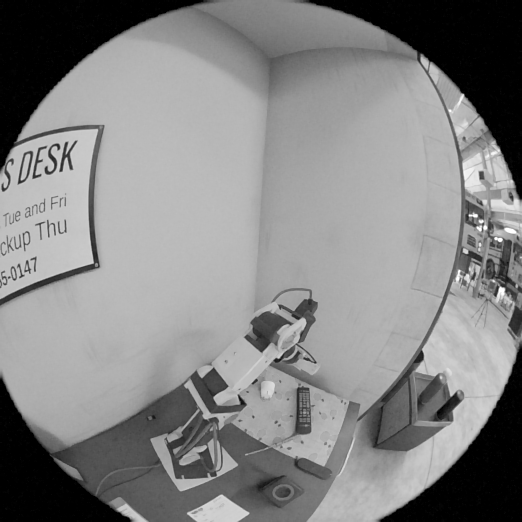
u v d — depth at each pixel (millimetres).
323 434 358
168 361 485
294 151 563
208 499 126
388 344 521
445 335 1498
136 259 343
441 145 189
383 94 237
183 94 255
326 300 660
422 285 403
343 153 459
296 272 713
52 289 160
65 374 165
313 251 645
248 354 250
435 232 333
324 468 224
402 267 446
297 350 352
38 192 80
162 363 463
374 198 450
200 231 495
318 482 182
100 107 110
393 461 318
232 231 619
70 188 149
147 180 306
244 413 456
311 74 352
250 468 255
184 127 319
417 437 311
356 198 490
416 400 476
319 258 637
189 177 401
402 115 242
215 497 138
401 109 229
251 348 257
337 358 683
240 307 797
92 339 255
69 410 132
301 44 221
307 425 387
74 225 183
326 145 483
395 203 408
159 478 150
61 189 131
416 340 436
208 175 452
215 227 542
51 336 150
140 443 246
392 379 515
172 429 344
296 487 154
